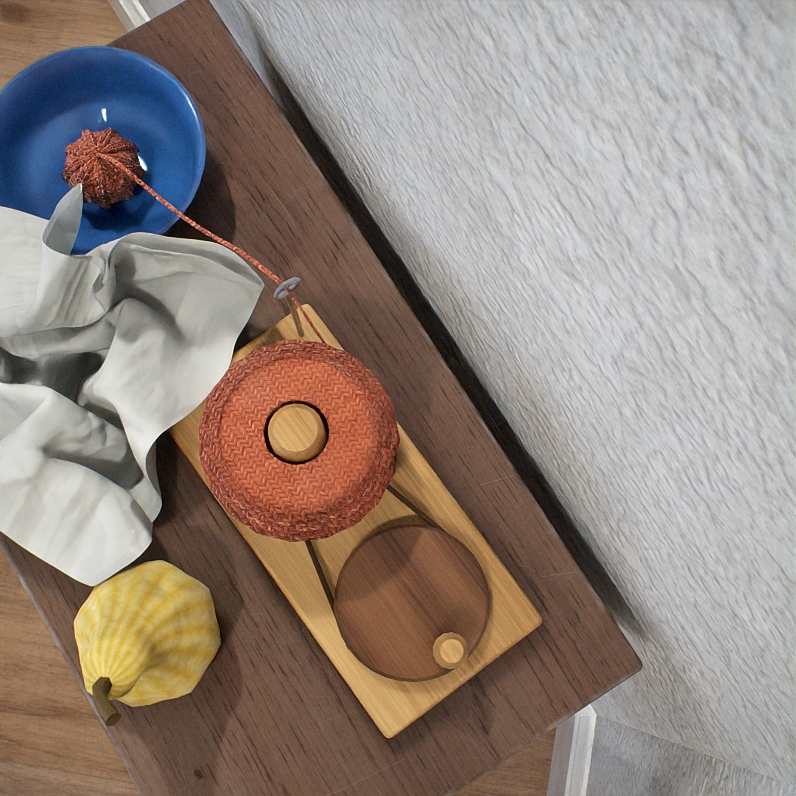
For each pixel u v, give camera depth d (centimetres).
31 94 71.1
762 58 27.2
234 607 69.7
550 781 126.7
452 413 72.1
